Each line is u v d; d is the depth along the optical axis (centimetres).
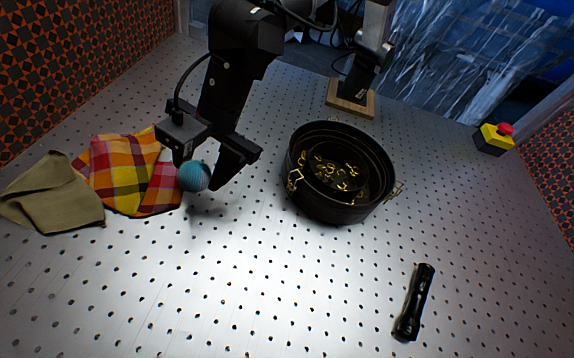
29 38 39.0
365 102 74.5
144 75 62.8
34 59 40.7
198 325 34.4
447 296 45.1
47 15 40.5
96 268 35.7
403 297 43.2
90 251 36.8
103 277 35.3
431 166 66.4
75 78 49.1
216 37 29.9
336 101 72.1
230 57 32.6
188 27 76.4
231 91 31.8
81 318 32.1
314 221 48.3
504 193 66.4
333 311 39.3
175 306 35.1
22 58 39.0
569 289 52.1
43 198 39.1
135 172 44.0
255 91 69.0
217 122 33.8
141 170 44.5
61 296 33.0
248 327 35.5
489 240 55.3
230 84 31.2
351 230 49.0
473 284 47.8
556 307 48.8
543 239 59.2
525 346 42.8
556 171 67.6
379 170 54.0
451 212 58.0
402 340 39.0
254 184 50.4
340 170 57.8
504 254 53.9
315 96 74.0
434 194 60.2
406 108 81.4
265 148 57.0
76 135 48.1
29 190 38.7
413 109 82.0
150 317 33.7
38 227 36.4
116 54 57.4
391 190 47.1
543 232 60.7
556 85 166.8
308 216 48.7
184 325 34.0
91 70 52.2
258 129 60.2
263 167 53.5
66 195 39.8
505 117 282.5
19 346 29.3
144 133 49.8
